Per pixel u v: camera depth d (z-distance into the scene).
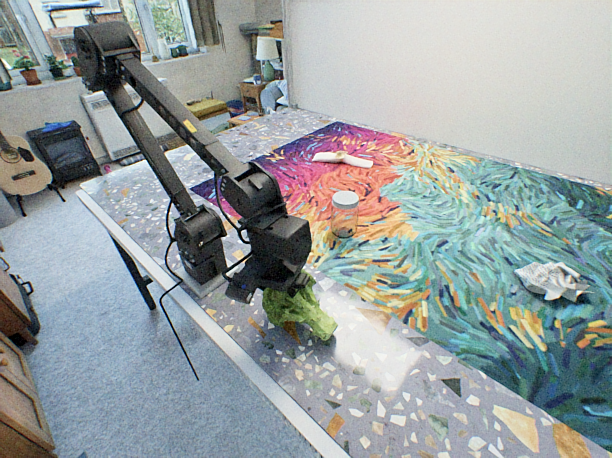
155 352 1.572
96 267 2.091
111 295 1.888
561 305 0.712
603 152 1.065
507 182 1.138
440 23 1.218
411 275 0.807
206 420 1.311
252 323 0.719
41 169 2.666
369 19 1.399
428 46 1.285
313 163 1.340
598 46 0.960
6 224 2.524
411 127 1.500
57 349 1.615
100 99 3.011
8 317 1.481
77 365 1.539
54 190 2.972
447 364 0.619
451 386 0.586
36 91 2.778
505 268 0.809
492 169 1.218
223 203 1.127
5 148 2.493
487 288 0.761
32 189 2.653
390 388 0.589
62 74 2.856
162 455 1.220
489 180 1.155
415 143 1.446
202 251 0.752
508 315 0.699
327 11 1.521
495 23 1.104
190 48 3.691
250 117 2.864
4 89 2.614
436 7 1.203
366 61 1.502
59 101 2.920
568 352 0.624
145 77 0.547
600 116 1.029
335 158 1.298
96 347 1.612
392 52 1.397
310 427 0.547
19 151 2.554
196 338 1.629
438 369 0.612
